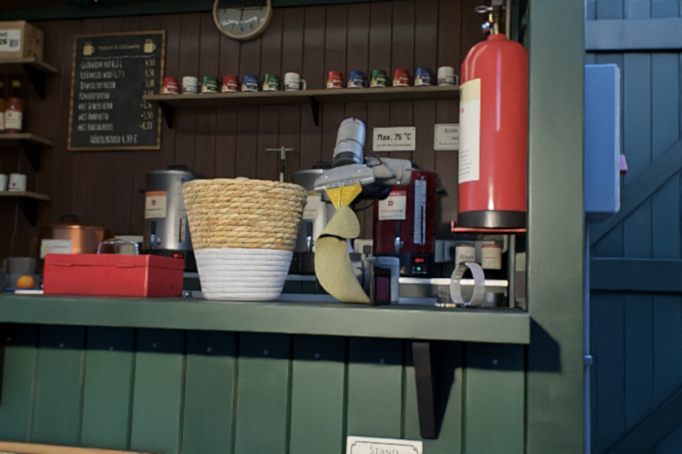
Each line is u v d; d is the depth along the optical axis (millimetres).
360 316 1027
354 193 1475
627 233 2559
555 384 1108
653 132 2581
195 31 3698
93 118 3767
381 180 1685
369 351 1181
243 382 1222
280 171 3450
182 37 3711
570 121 1139
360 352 1184
